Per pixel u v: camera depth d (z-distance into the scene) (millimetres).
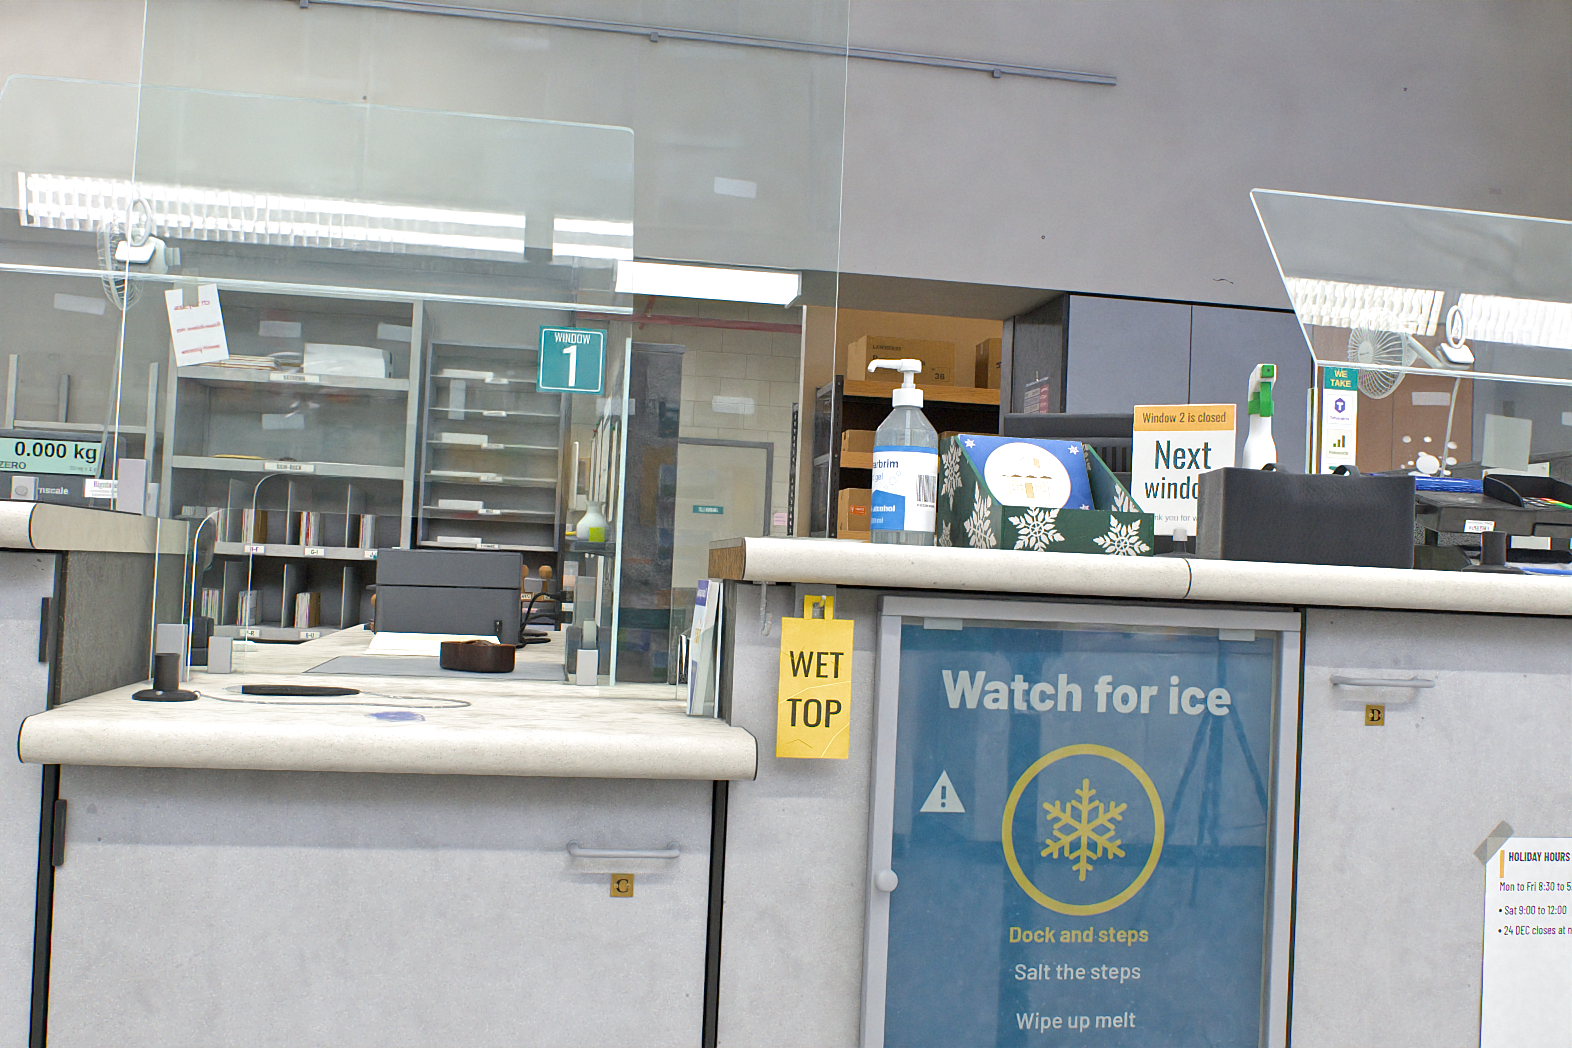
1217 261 4934
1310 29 5022
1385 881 1511
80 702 1345
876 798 1399
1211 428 1873
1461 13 5126
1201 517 1580
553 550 4719
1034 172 4831
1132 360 4873
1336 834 1503
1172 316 4903
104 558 1429
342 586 4879
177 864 1308
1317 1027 1493
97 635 1418
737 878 1395
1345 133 5032
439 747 1253
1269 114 4984
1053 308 4932
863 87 4740
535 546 4709
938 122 4780
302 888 1326
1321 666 1505
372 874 1337
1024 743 1443
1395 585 1425
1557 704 1552
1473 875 1528
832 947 1409
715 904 1385
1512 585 1449
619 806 1378
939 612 1415
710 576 1566
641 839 1380
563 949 1365
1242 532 1492
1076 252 4848
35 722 1205
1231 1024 1471
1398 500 1492
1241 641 1485
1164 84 4921
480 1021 1350
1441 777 1525
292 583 4570
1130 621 1448
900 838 1418
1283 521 1489
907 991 1415
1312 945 1494
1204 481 1577
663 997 1379
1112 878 1454
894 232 4742
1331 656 1508
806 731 1361
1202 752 1474
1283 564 1419
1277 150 4985
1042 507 1414
